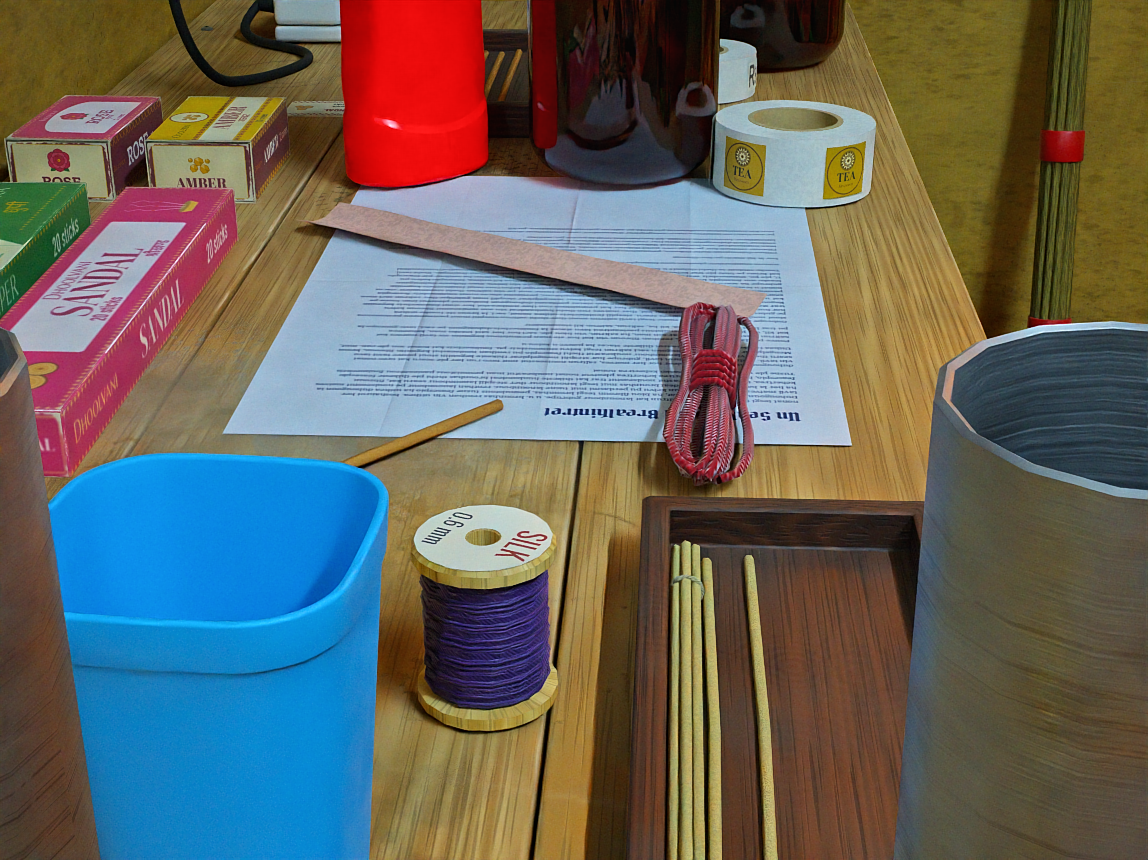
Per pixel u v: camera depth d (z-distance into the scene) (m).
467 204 0.820
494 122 0.922
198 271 0.714
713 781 0.404
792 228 0.784
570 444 0.587
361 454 0.566
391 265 0.744
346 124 0.834
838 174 0.806
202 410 0.614
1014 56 1.303
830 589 0.488
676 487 0.558
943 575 0.129
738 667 0.453
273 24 1.182
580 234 0.779
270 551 0.355
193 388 0.631
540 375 0.637
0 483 0.132
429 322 0.685
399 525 0.536
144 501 0.351
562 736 0.435
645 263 0.744
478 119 0.854
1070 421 0.144
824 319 0.684
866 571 0.497
